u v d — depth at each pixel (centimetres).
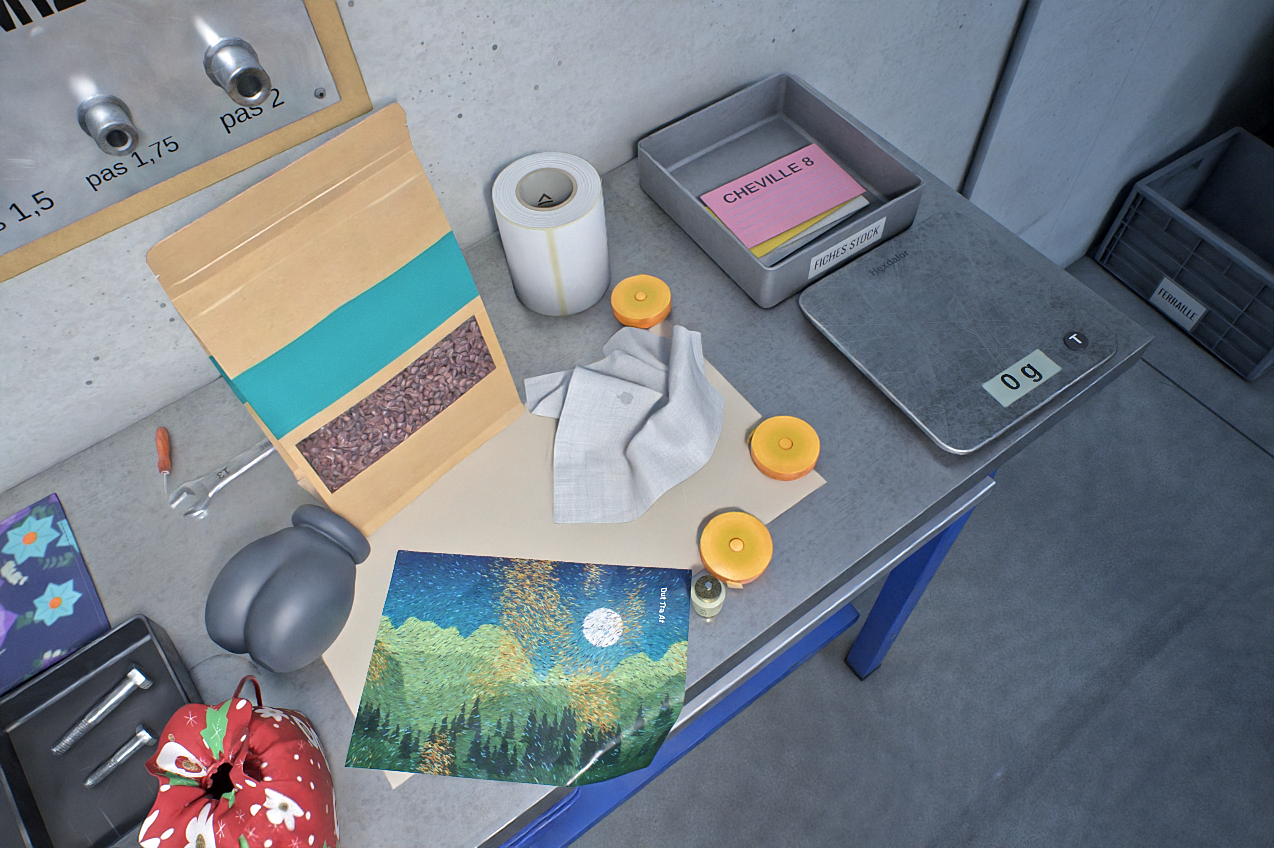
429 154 70.3
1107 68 134.7
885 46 96.8
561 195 71.0
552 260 68.5
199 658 59.8
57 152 50.8
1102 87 138.4
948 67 107.5
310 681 58.6
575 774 54.7
